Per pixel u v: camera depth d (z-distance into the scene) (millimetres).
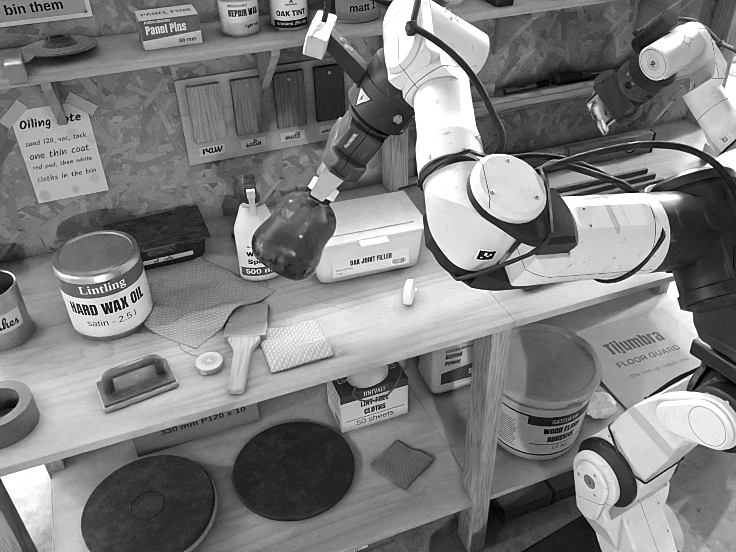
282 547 1685
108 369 1207
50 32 1375
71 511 1779
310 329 1366
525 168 692
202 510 1722
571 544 1706
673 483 2074
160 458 1855
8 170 1486
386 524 1730
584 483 1390
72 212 1587
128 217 1644
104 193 1591
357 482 1833
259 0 1488
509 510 1950
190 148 1602
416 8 773
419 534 1954
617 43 1894
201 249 1570
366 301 1442
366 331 1365
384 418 2001
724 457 2147
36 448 1146
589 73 1851
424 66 769
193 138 1592
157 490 1773
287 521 1742
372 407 1956
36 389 1256
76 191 1562
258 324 1360
